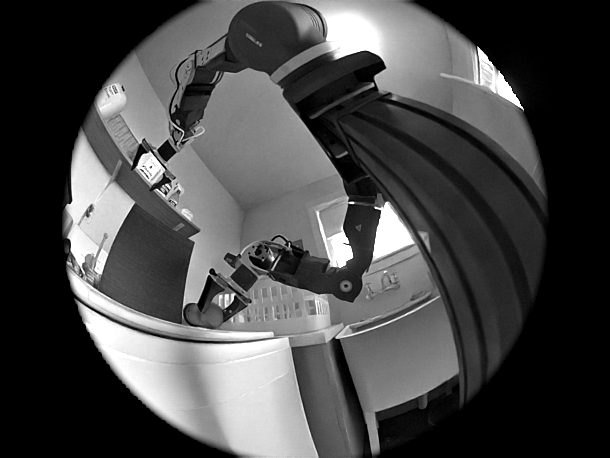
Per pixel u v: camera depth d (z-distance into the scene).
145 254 0.171
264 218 1.661
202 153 1.177
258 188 1.679
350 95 0.118
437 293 0.562
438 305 0.282
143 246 0.172
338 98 0.125
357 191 0.271
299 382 0.272
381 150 0.063
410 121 0.058
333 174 1.711
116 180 0.317
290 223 1.484
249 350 0.189
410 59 0.594
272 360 0.224
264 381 0.164
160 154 0.251
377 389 0.202
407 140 0.062
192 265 0.836
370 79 0.113
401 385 0.180
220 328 0.510
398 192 0.074
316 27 0.065
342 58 0.079
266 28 0.052
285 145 1.343
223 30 0.319
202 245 1.005
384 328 0.319
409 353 0.240
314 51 0.081
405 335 0.280
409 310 0.668
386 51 0.591
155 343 0.060
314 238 1.269
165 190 0.626
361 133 0.077
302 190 1.727
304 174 1.650
